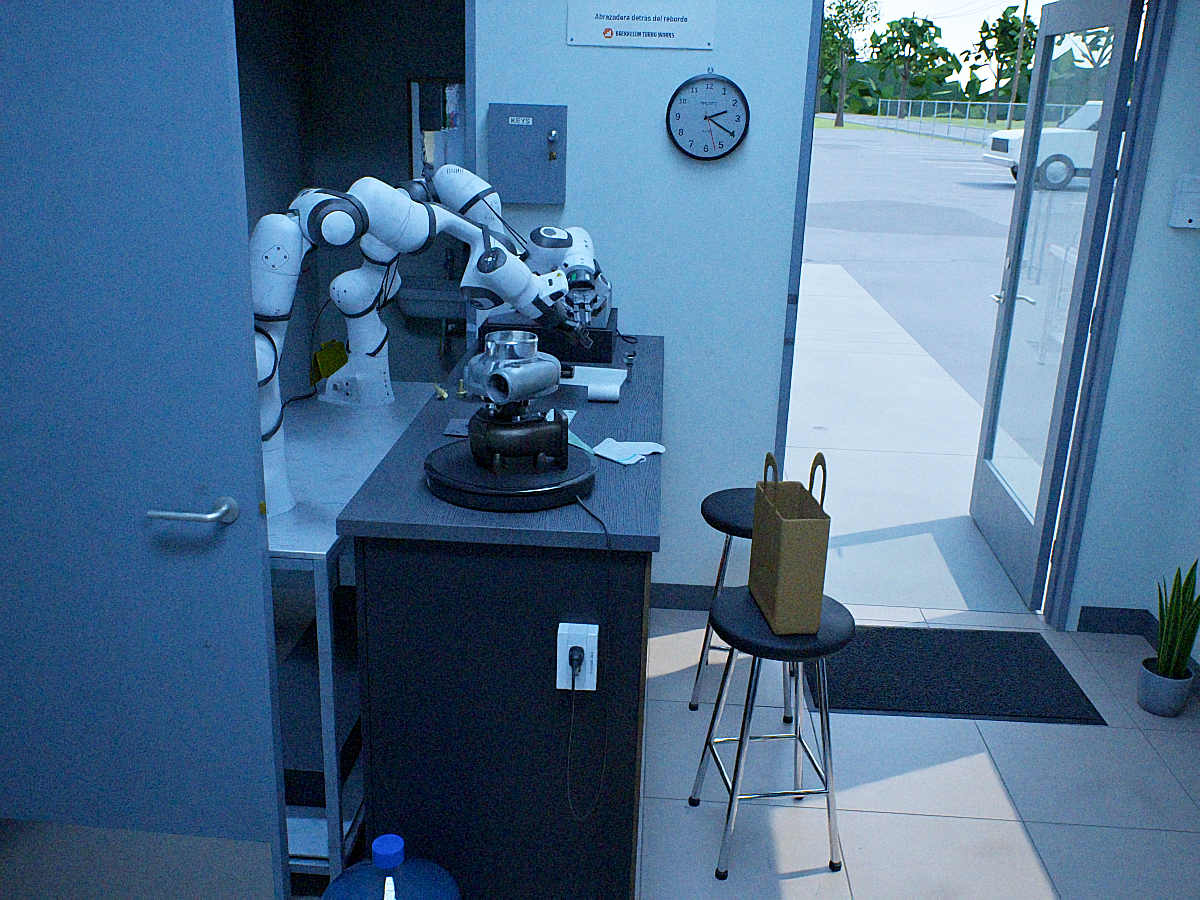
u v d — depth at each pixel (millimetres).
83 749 2262
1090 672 3625
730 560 3903
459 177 2870
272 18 4298
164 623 2153
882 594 4146
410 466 2325
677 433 3771
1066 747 3196
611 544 2017
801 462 5617
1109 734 3270
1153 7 3327
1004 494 4435
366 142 5394
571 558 2058
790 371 3670
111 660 2190
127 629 2165
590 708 2153
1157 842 2795
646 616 2085
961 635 3832
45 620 2176
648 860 2666
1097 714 3371
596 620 2094
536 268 2833
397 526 2032
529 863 2272
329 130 5387
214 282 1934
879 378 7370
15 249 1950
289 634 3696
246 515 2065
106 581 2137
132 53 1827
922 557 4495
